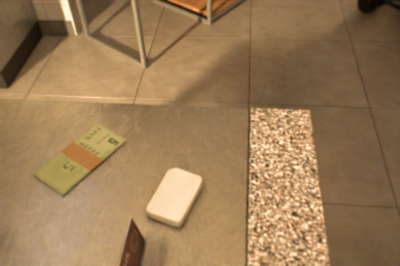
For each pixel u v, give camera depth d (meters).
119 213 0.508
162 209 0.495
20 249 0.479
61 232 0.493
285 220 0.492
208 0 2.397
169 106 0.644
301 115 0.617
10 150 0.591
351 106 1.952
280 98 2.013
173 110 0.637
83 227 0.496
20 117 0.640
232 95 2.043
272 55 2.266
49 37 2.488
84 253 0.472
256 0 2.704
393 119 1.880
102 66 2.258
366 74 2.116
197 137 0.594
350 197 1.592
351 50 2.269
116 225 0.496
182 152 0.575
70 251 0.475
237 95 2.042
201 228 0.489
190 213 0.504
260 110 0.629
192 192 0.510
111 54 2.336
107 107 0.648
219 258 0.461
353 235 1.477
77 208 0.516
